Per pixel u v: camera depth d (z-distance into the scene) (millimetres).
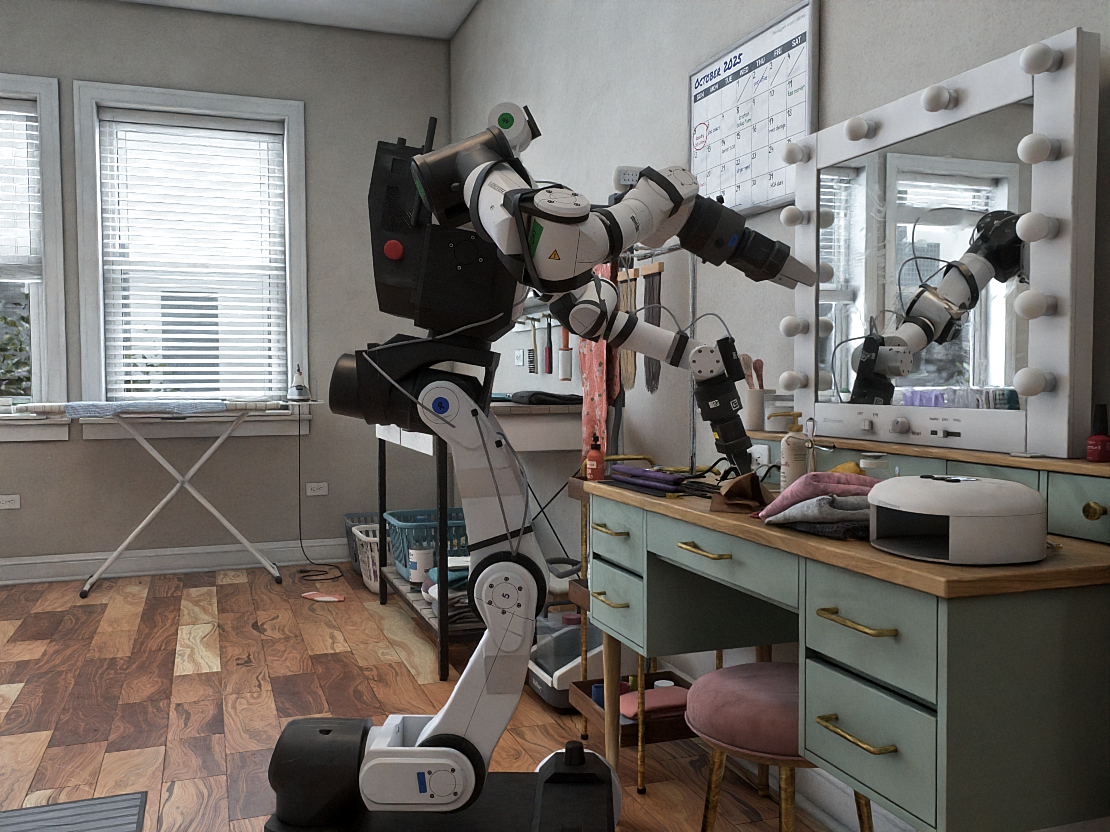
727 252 1528
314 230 5229
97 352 4893
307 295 5229
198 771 2502
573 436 3354
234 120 5143
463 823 1824
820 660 1412
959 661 1158
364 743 1803
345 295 5296
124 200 4997
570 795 1891
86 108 4833
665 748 2637
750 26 2478
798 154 2054
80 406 4472
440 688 3152
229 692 3126
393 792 1737
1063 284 1470
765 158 2393
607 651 2180
